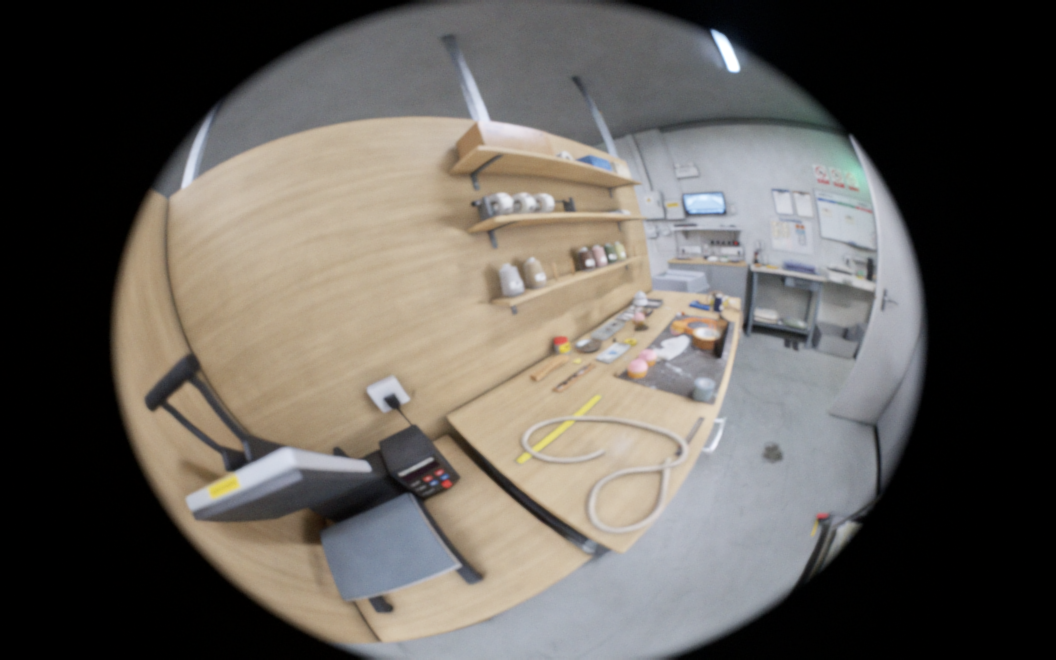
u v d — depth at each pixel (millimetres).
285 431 376
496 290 721
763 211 1199
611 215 786
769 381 1122
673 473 327
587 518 293
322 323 431
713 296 998
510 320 781
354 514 337
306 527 235
